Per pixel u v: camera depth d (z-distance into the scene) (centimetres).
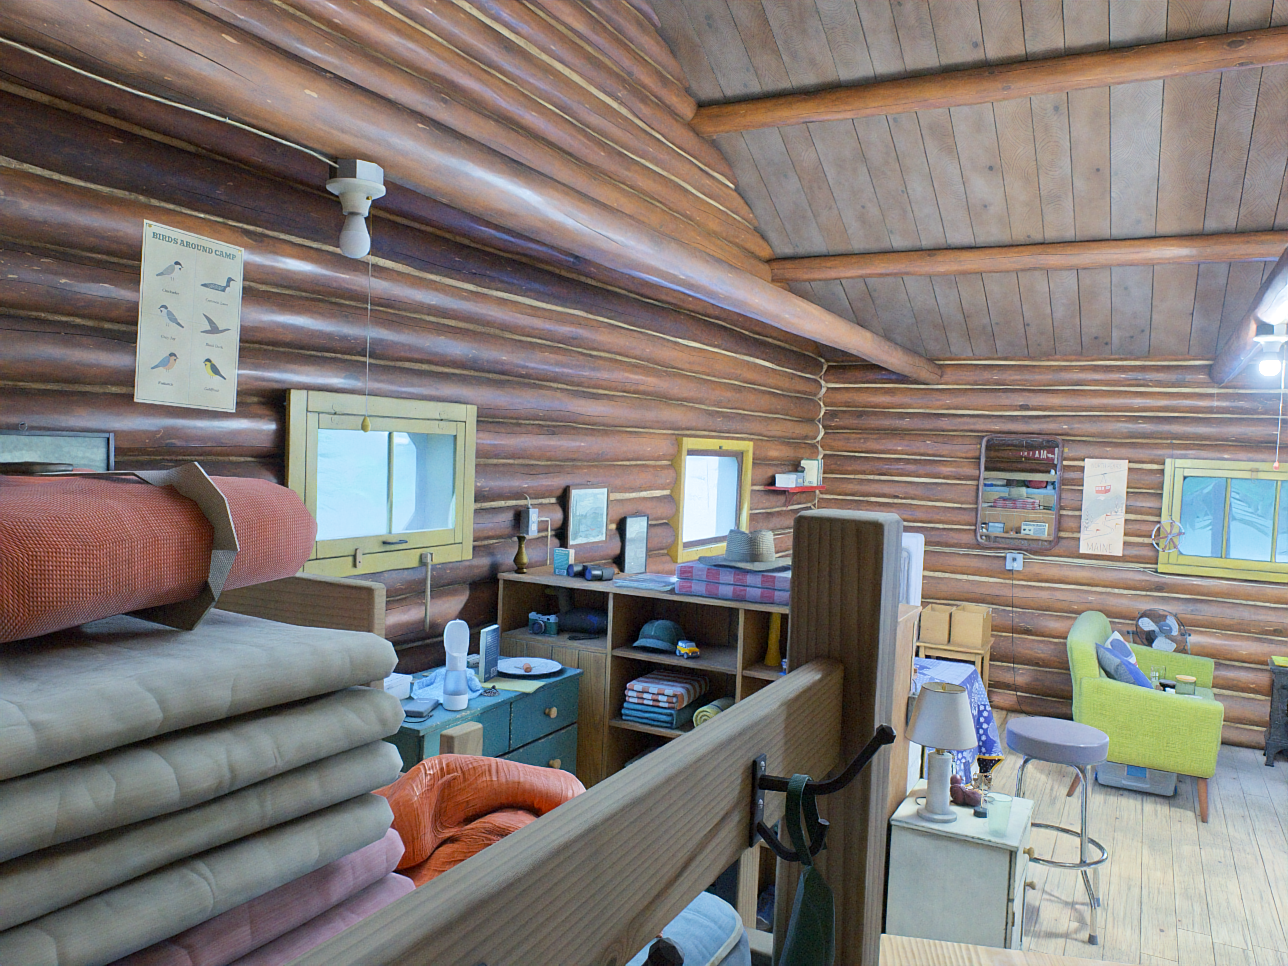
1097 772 555.6
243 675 48.5
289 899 53.7
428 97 329.4
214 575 54.4
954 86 452.6
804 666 74.1
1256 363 611.4
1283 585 605.0
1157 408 635.5
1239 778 555.2
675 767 49.9
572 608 388.0
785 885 79.9
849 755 77.1
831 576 77.4
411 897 34.5
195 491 54.8
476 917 34.8
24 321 219.5
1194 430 624.5
